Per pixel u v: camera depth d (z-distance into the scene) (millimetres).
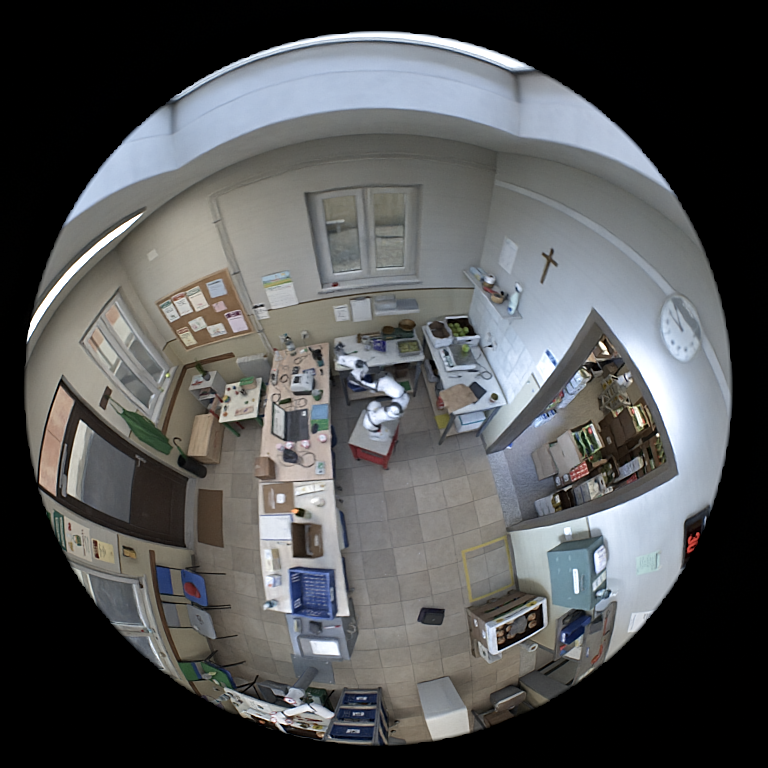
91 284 647
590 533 847
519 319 1698
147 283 1438
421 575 1870
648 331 494
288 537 1522
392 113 485
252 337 2510
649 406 532
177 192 818
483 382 2225
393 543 2109
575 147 222
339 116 491
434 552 2017
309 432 2082
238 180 1067
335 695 725
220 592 1550
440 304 2538
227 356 2642
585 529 910
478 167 1210
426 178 1350
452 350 2342
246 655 975
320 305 2349
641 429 1588
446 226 1753
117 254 915
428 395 3171
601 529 755
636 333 584
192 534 1968
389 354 2541
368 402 3142
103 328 1011
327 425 2117
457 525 2174
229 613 1380
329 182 1315
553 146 347
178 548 1574
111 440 1153
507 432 2122
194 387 2631
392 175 1322
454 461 2619
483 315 2320
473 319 2580
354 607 1660
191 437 2458
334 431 2732
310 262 1921
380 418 1899
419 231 1843
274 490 1747
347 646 971
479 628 1152
